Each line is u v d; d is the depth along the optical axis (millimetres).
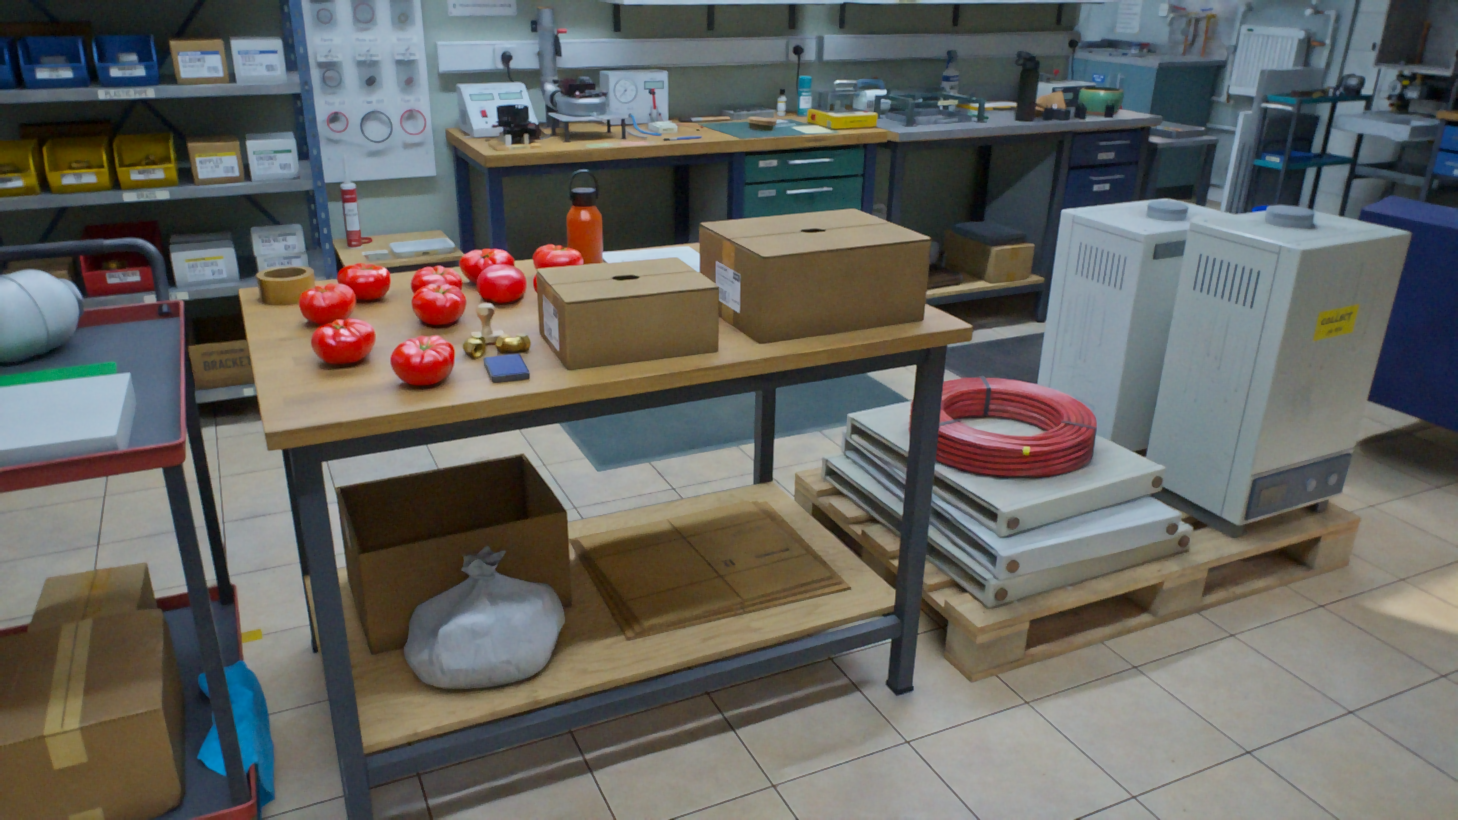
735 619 2155
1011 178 4676
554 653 2043
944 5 4486
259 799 1882
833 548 2421
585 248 2224
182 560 1472
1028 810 1954
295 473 1538
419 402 1574
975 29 4592
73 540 2804
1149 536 2426
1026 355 4208
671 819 1924
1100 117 4371
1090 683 2301
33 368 1731
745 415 3619
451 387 1630
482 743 1853
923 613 2540
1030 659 2352
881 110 4345
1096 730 2160
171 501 1437
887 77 4495
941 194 4826
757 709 2207
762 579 2255
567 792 1981
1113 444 2641
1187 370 2620
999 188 4758
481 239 4012
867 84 4304
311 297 1852
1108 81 6868
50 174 3036
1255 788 2014
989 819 1932
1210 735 2150
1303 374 2460
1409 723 2192
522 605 1919
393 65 3636
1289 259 2328
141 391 1647
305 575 2288
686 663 2032
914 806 1959
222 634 2101
